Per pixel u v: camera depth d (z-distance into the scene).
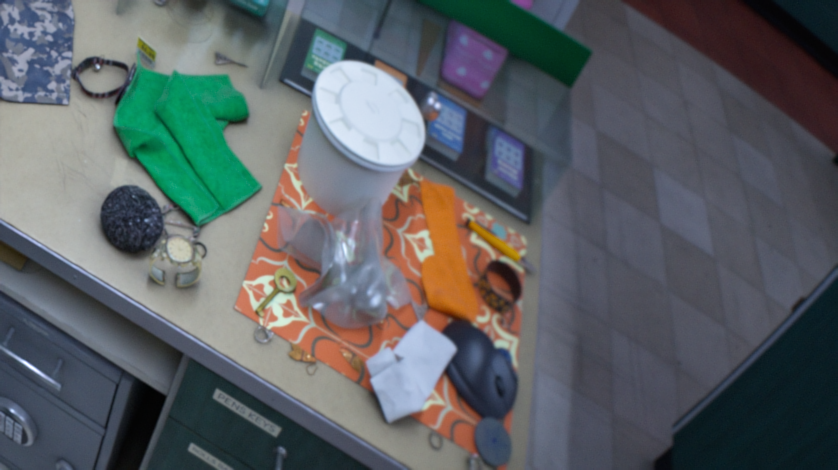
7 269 1.182
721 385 1.574
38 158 1.064
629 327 2.065
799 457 1.175
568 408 1.906
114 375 1.179
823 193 2.513
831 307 1.191
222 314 0.938
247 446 1.000
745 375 1.477
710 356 2.010
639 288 2.153
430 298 0.947
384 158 0.933
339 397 0.880
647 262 2.216
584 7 3.032
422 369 0.889
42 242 0.986
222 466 1.066
